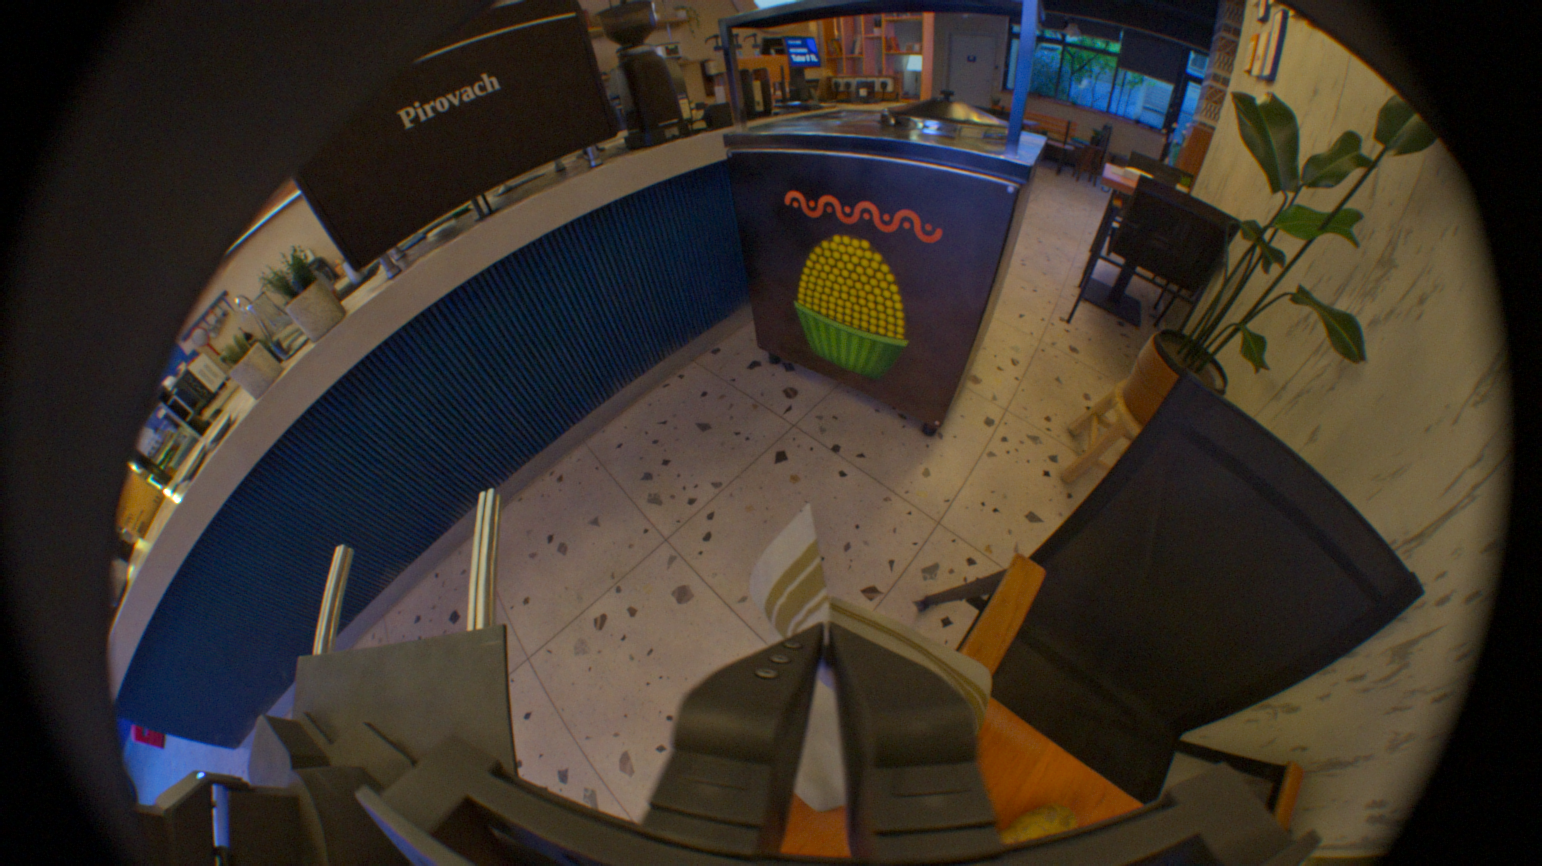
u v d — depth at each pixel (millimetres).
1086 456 894
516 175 724
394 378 765
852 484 1137
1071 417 1143
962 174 558
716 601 969
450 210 657
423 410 872
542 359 1105
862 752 72
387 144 460
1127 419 742
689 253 1295
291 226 1199
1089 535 346
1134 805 105
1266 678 149
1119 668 347
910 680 63
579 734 758
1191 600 249
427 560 1099
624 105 885
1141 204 871
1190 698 247
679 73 1174
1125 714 318
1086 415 1005
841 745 79
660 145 951
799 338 1260
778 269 1089
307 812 75
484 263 783
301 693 191
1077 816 119
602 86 713
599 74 686
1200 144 1493
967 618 823
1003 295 1673
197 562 373
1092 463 889
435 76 441
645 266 1195
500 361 996
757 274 1164
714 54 2577
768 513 1119
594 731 763
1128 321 1443
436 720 194
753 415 1373
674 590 1003
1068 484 987
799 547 177
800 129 750
